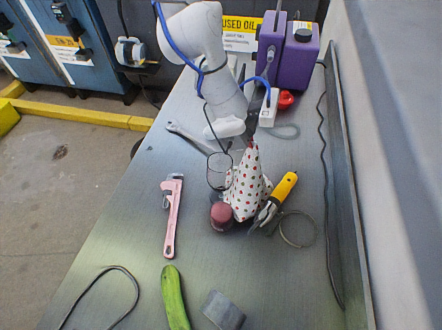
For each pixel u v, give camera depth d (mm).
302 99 987
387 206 486
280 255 601
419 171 102
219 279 570
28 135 2151
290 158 795
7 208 1697
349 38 920
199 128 891
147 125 2065
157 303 541
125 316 518
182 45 359
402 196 111
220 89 412
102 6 1627
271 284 561
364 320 442
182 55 366
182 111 953
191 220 664
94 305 541
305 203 690
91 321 522
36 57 2109
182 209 685
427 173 99
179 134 873
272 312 526
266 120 416
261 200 691
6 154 2014
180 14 347
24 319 1281
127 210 687
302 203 691
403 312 392
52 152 2019
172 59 386
